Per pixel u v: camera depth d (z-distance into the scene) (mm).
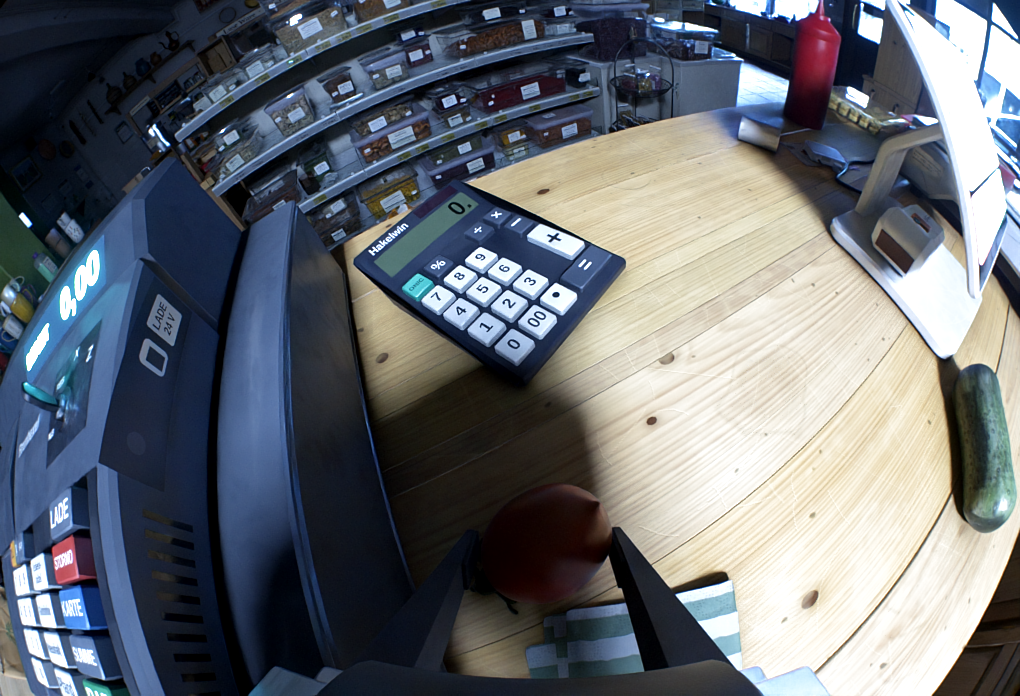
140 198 125
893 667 80
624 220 320
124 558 66
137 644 52
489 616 178
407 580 181
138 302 115
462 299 274
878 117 361
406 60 1427
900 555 120
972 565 79
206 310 170
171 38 2239
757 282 255
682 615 88
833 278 239
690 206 316
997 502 69
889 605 107
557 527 138
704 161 356
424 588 116
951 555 96
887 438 163
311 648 90
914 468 144
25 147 1261
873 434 169
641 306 266
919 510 128
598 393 238
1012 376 116
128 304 109
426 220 323
